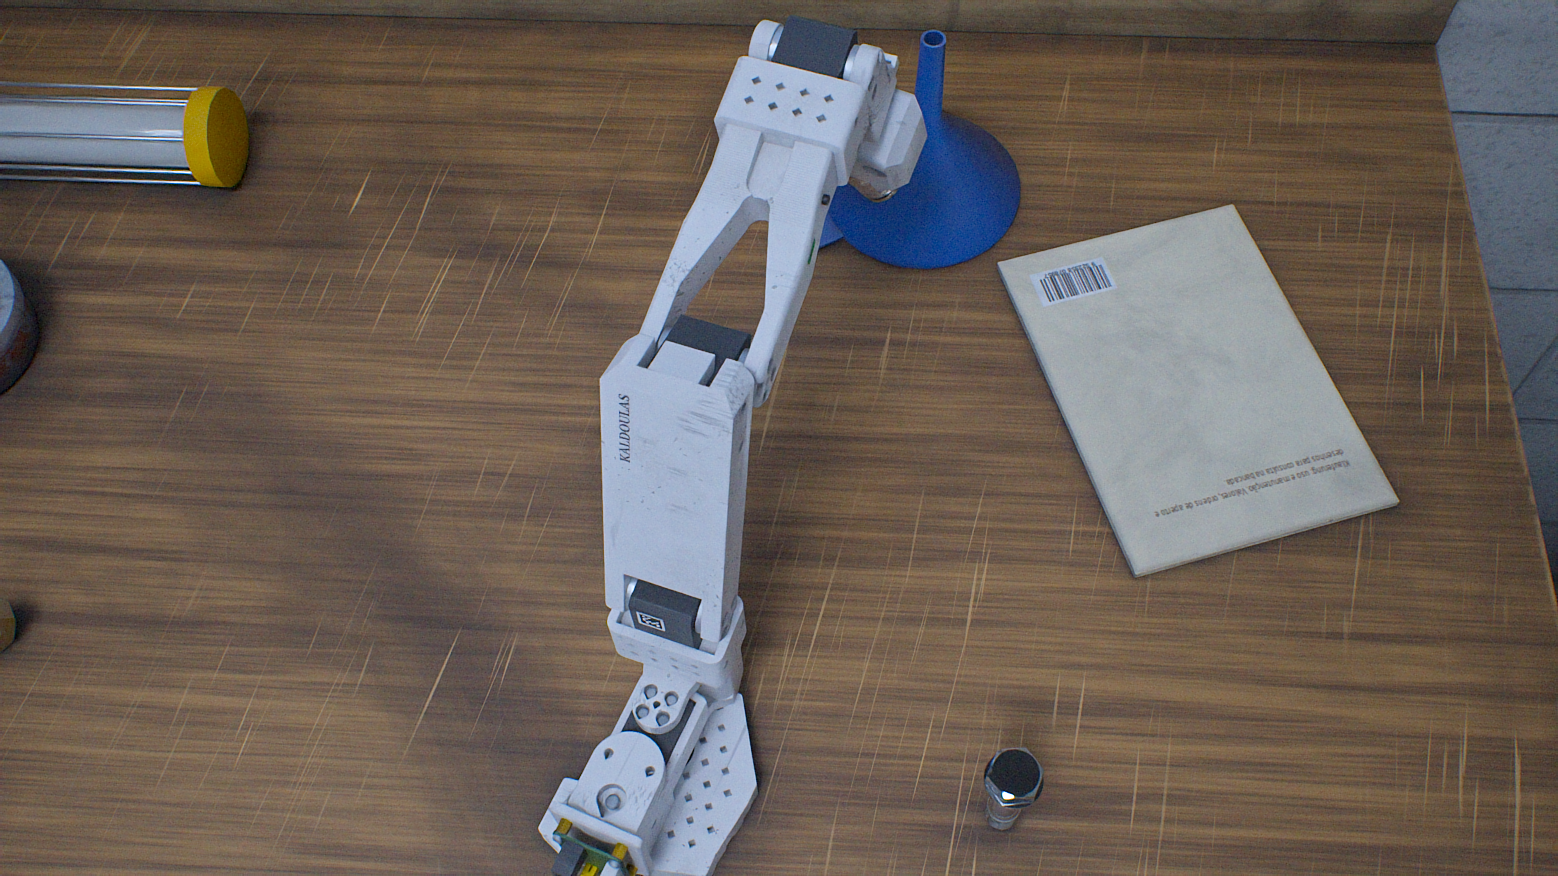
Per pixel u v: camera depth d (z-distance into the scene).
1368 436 0.801
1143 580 0.761
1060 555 0.770
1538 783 0.704
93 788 0.719
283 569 0.776
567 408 0.822
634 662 0.745
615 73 0.948
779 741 0.723
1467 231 0.869
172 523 0.791
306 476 0.804
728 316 0.851
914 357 0.834
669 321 0.565
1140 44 0.950
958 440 0.806
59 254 0.885
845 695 0.734
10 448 0.817
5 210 0.903
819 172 0.568
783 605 0.759
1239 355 0.823
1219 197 0.886
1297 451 0.791
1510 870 0.684
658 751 0.645
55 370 0.843
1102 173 0.897
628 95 0.938
